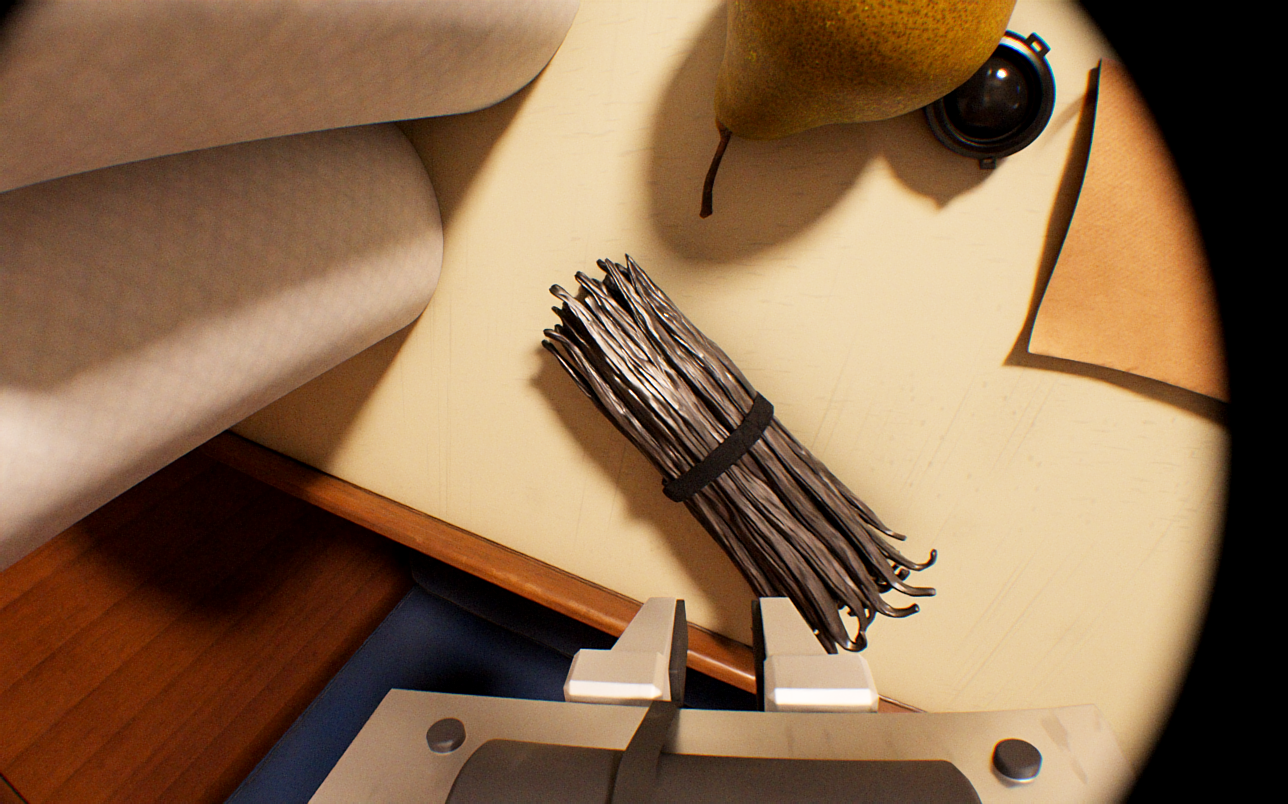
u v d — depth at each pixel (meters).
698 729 0.085
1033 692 0.261
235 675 0.609
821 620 0.243
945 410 0.223
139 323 0.157
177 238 0.167
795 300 0.229
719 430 0.228
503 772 0.067
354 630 0.820
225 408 0.202
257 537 0.583
